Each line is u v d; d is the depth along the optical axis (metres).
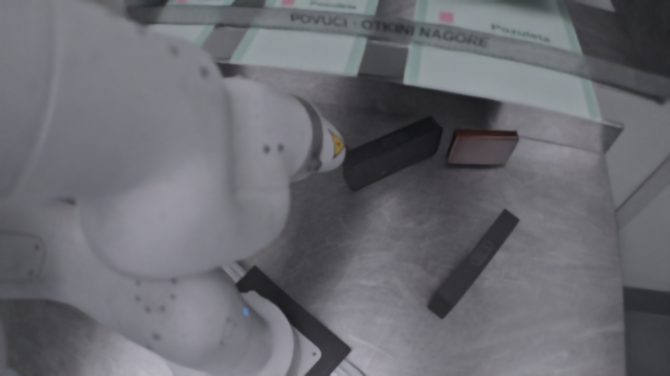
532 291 0.512
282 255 0.571
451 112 0.667
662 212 0.734
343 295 0.533
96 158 0.118
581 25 0.307
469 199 0.603
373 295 0.530
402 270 0.548
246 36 0.305
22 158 0.090
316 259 0.565
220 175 0.180
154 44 0.143
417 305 0.518
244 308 0.299
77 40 0.099
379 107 0.705
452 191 0.613
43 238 0.230
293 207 0.615
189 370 0.390
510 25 0.300
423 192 0.616
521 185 0.611
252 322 0.322
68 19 0.097
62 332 0.510
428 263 0.550
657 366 1.138
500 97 0.253
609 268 0.516
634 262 0.950
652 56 0.263
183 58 0.161
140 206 0.153
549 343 0.468
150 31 0.150
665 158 0.602
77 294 0.244
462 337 0.488
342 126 0.700
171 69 0.148
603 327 0.468
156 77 0.137
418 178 0.631
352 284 0.541
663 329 1.208
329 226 0.593
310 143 0.306
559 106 0.247
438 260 0.552
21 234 0.212
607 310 0.480
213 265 0.196
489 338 0.483
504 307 0.504
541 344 0.469
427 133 0.587
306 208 0.613
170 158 0.154
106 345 0.500
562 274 0.521
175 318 0.226
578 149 0.644
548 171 0.622
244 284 0.522
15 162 0.088
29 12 0.082
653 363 1.146
